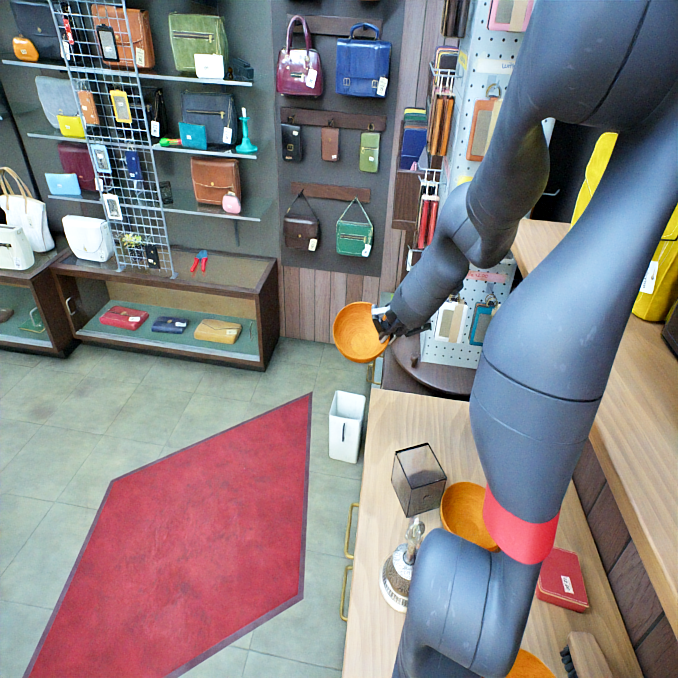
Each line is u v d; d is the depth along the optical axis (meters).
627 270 0.259
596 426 0.400
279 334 2.696
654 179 0.247
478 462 0.896
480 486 0.787
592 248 0.272
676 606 0.286
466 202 0.488
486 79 0.881
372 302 2.474
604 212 0.273
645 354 0.485
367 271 2.378
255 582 1.561
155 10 1.912
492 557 0.399
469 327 1.175
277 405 2.251
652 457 0.373
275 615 1.485
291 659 1.391
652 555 0.311
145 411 2.182
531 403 0.290
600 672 0.588
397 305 0.720
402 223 1.399
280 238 2.364
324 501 1.831
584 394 0.282
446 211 0.553
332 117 1.994
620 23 0.217
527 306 0.294
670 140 0.240
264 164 2.174
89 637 1.416
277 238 2.367
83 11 1.964
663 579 0.298
